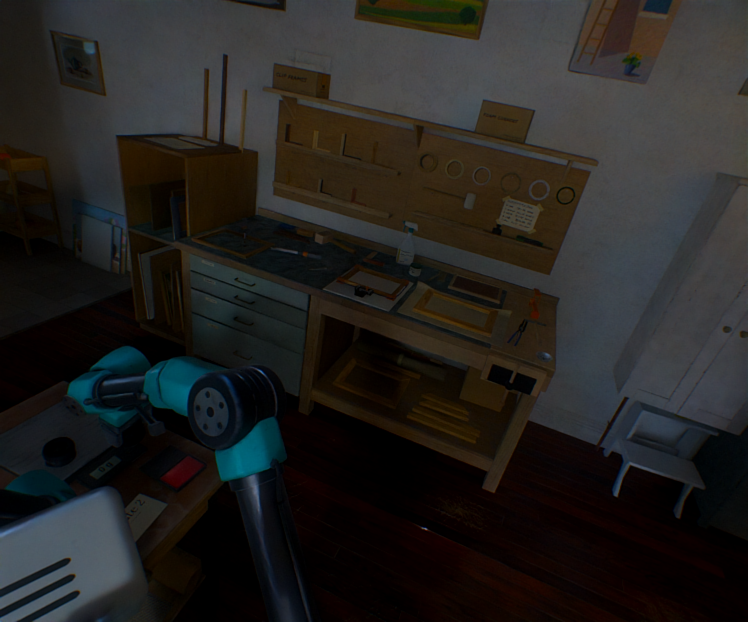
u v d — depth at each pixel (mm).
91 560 214
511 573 1941
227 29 2617
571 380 2751
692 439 2484
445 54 2264
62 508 216
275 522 588
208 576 1465
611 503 2421
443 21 2181
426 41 2271
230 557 1772
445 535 2050
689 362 2191
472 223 2555
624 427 2608
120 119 3166
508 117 2129
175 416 2390
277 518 591
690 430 2529
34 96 3366
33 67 3255
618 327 2517
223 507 1963
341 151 2613
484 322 2175
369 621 1658
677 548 2235
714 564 2192
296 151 2762
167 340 2985
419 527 2062
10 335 2725
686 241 2171
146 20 2780
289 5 2438
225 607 1609
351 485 2205
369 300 2141
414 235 2712
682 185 2133
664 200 2185
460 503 2231
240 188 2805
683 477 2348
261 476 589
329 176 2752
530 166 2322
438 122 2412
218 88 2794
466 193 2497
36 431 1192
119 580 217
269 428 609
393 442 2530
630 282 2396
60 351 2682
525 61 2154
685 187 2132
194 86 2848
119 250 3607
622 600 1927
